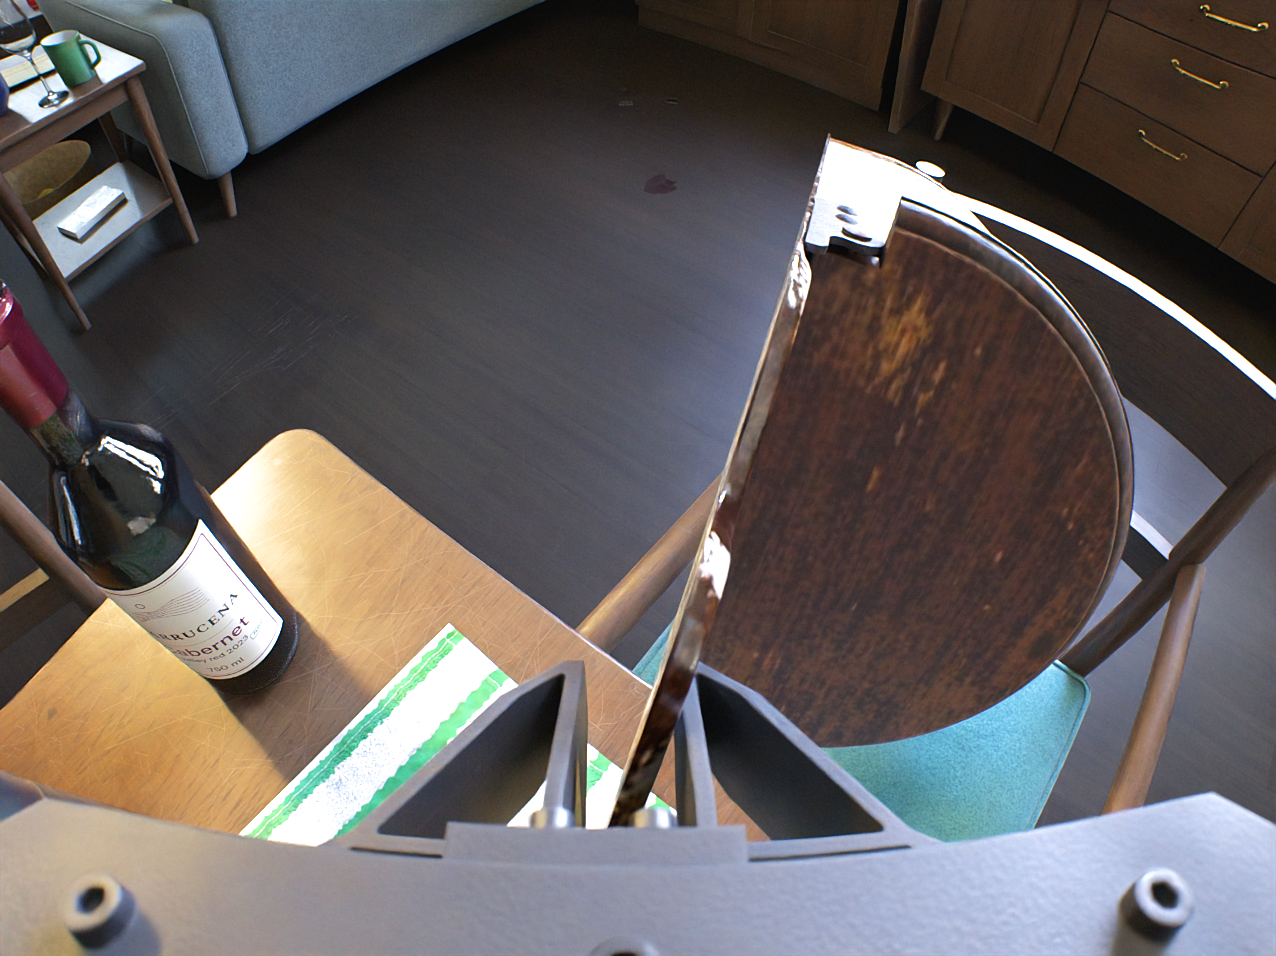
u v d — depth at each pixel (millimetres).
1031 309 146
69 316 1668
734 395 1543
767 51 2290
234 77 1579
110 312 1671
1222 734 1141
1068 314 147
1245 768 1102
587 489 1413
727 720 111
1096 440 156
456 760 97
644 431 1488
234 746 413
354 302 1673
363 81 1917
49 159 1891
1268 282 1904
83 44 1274
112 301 1694
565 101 2168
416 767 411
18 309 219
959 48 1826
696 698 105
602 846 55
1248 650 1233
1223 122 1470
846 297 156
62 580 579
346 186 1926
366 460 1436
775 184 1949
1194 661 1225
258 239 1808
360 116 2138
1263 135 1428
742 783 113
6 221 1570
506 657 454
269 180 1958
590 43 2406
